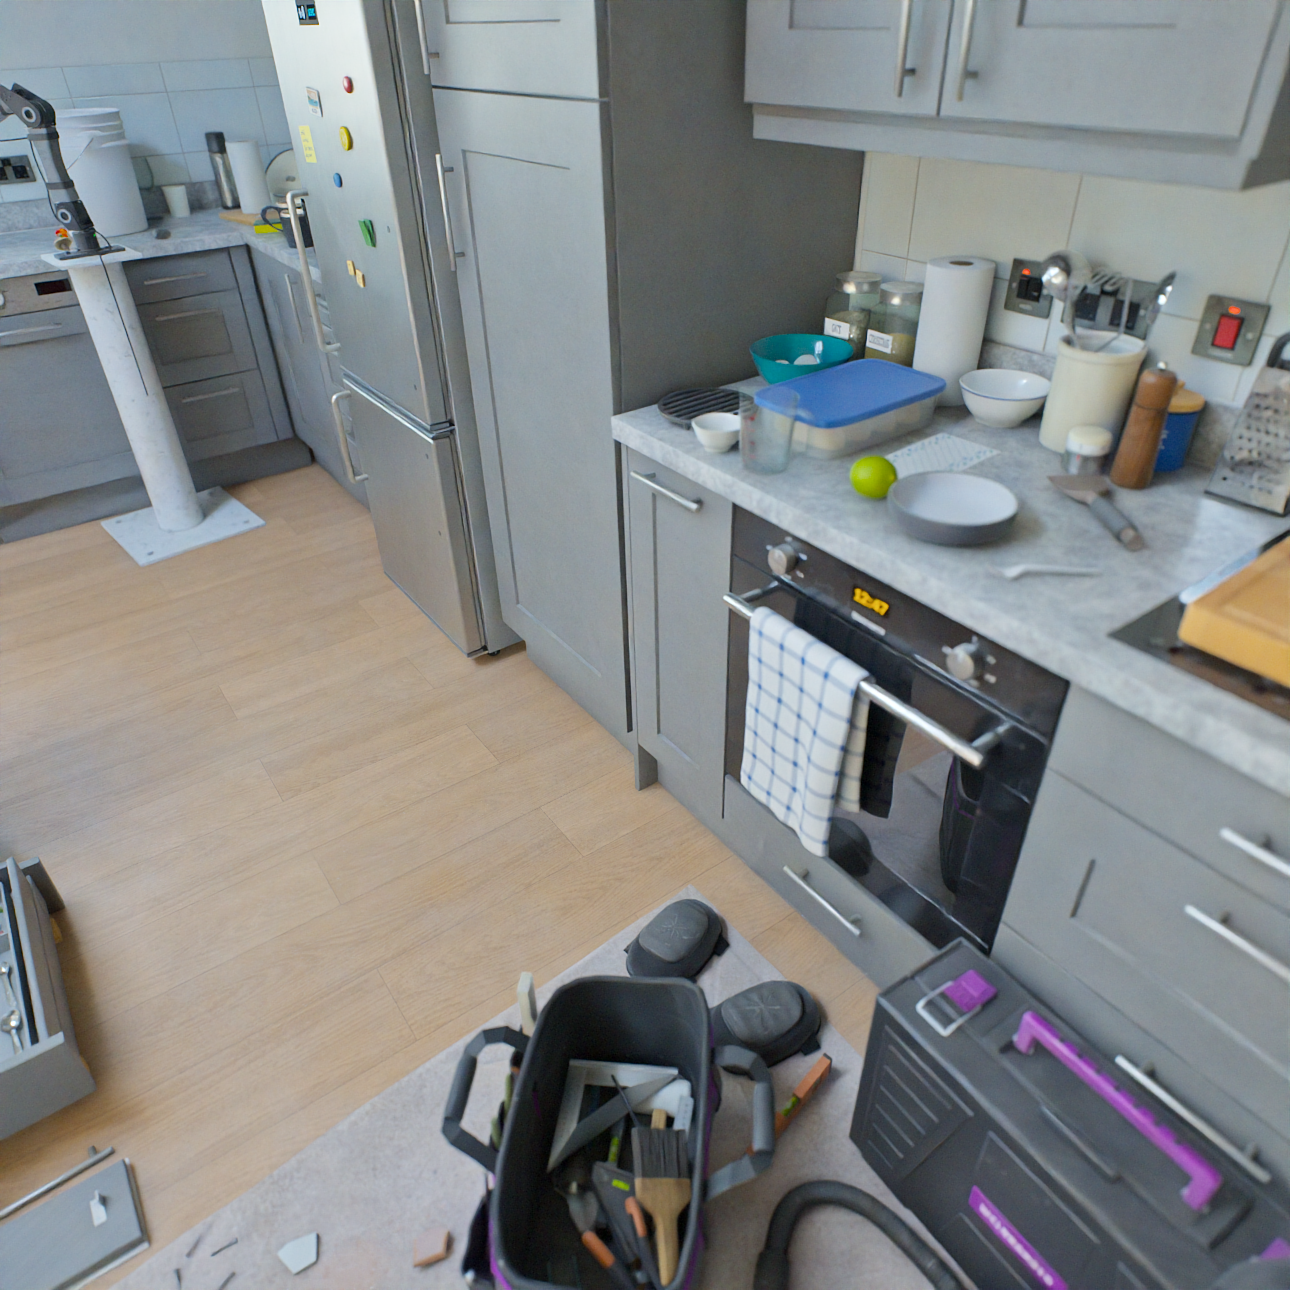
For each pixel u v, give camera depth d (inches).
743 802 69.95
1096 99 42.04
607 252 59.87
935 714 49.70
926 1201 52.12
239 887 76.88
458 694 98.05
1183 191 51.89
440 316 80.99
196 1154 58.77
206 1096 61.94
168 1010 67.43
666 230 61.60
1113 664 39.26
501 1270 44.13
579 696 94.93
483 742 91.45
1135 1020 45.67
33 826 83.40
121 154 123.63
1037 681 43.35
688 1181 53.54
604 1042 61.54
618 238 59.79
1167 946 42.87
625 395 65.74
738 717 66.29
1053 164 45.64
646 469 64.83
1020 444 58.99
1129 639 40.49
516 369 76.34
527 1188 53.29
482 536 93.93
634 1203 51.74
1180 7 38.40
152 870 78.68
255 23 136.61
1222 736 36.05
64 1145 59.46
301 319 120.74
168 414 123.88
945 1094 46.75
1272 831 36.47
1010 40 44.26
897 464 56.77
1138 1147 42.61
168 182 138.95
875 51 50.35
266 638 107.95
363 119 73.33
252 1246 54.20
